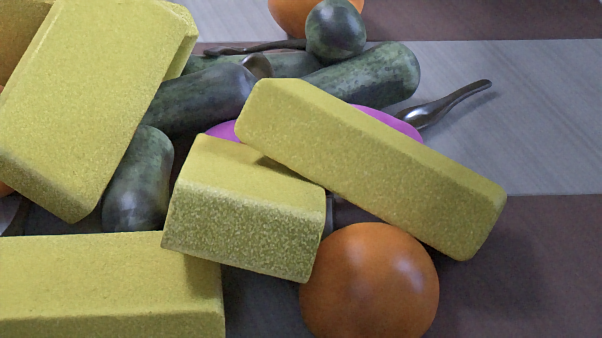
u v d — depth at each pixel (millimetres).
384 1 1421
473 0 1405
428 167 906
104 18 1071
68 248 938
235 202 853
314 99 957
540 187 1048
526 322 887
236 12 1425
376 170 919
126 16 1080
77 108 1029
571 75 1225
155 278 896
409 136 1067
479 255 969
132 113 1047
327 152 933
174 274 898
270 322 920
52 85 1029
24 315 867
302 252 848
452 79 1240
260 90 955
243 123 958
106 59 1057
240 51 1262
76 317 864
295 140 943
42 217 1075
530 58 1266
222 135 1101
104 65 1054
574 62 1250
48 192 1006
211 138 1030
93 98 1038
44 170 998
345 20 1152
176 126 1125
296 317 922
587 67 1237
